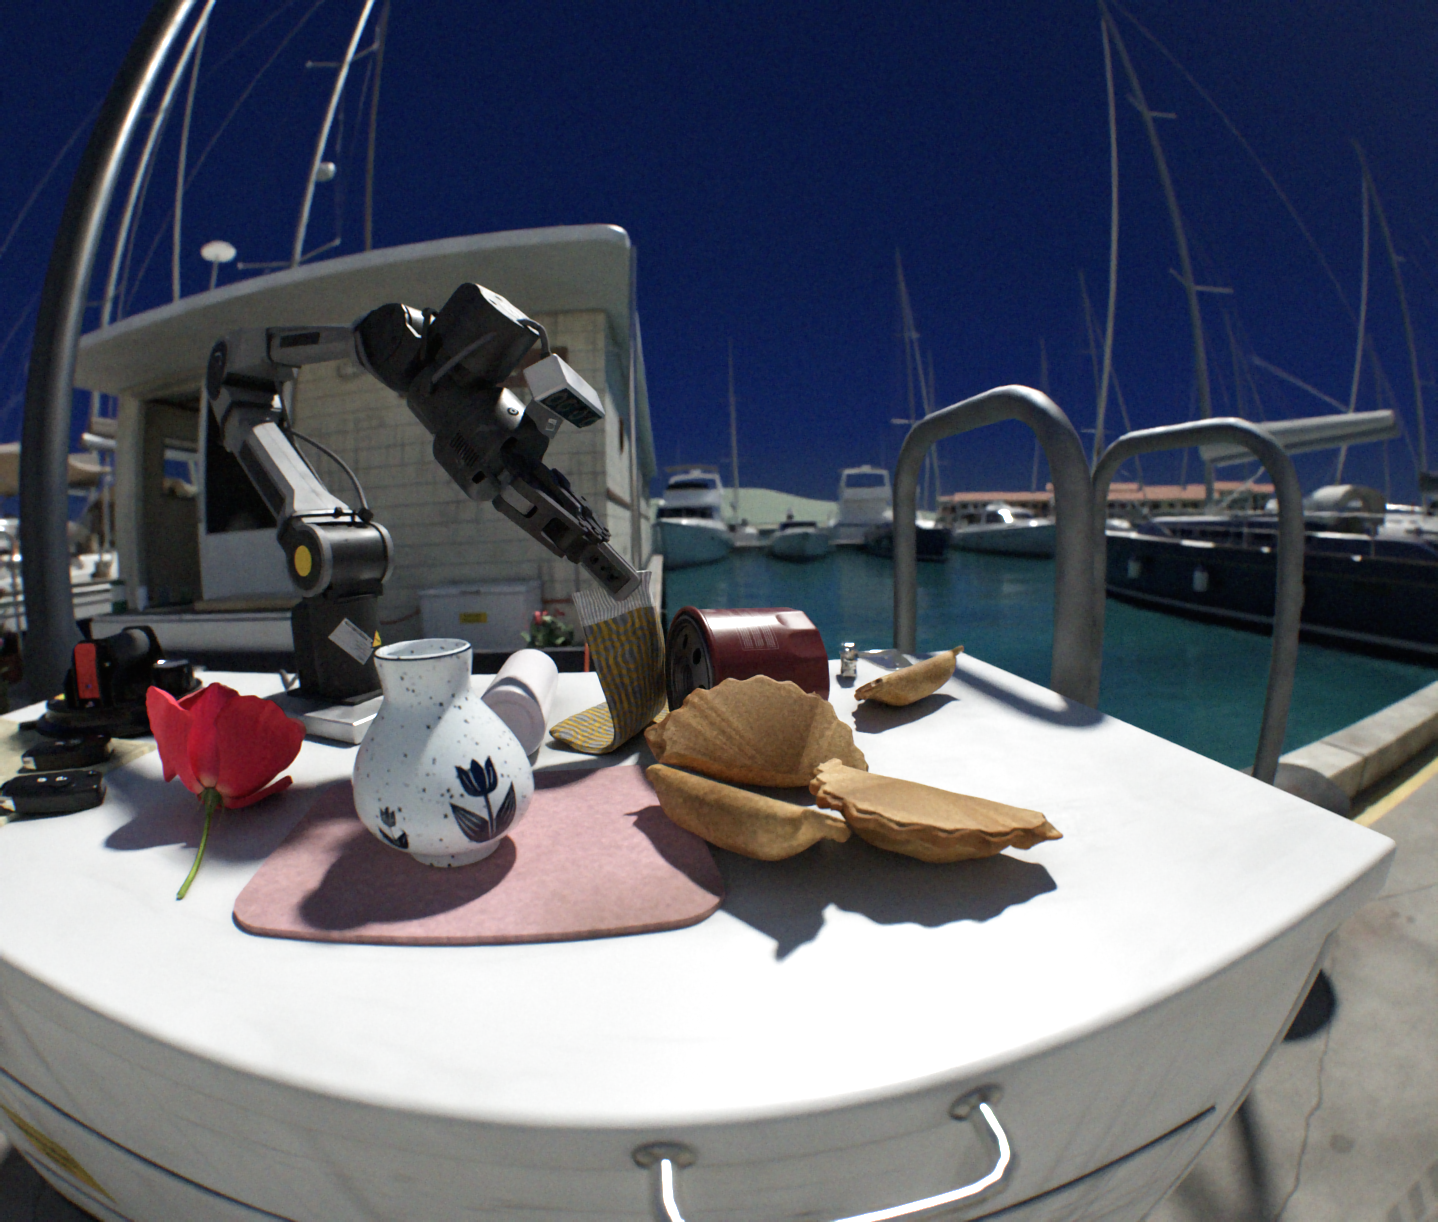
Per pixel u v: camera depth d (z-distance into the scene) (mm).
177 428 3599
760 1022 148
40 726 277
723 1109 114
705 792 249
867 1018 146
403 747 211
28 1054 87
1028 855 229
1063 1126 144
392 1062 115
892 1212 83
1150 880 190
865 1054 131
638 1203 124
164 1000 105
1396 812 781
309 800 280
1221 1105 168
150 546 3341
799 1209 132
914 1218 80
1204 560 8060
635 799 308
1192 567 8381
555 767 360
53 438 426
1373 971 428
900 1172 135
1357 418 5765
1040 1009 136
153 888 161
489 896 208
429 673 221
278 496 440
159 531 3451
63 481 454
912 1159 134
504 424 370
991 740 377
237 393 456
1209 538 8450
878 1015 147
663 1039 141
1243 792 239
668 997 160
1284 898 148
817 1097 116
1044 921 181
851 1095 116
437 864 223
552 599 3452
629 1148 107
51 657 426
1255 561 6916
